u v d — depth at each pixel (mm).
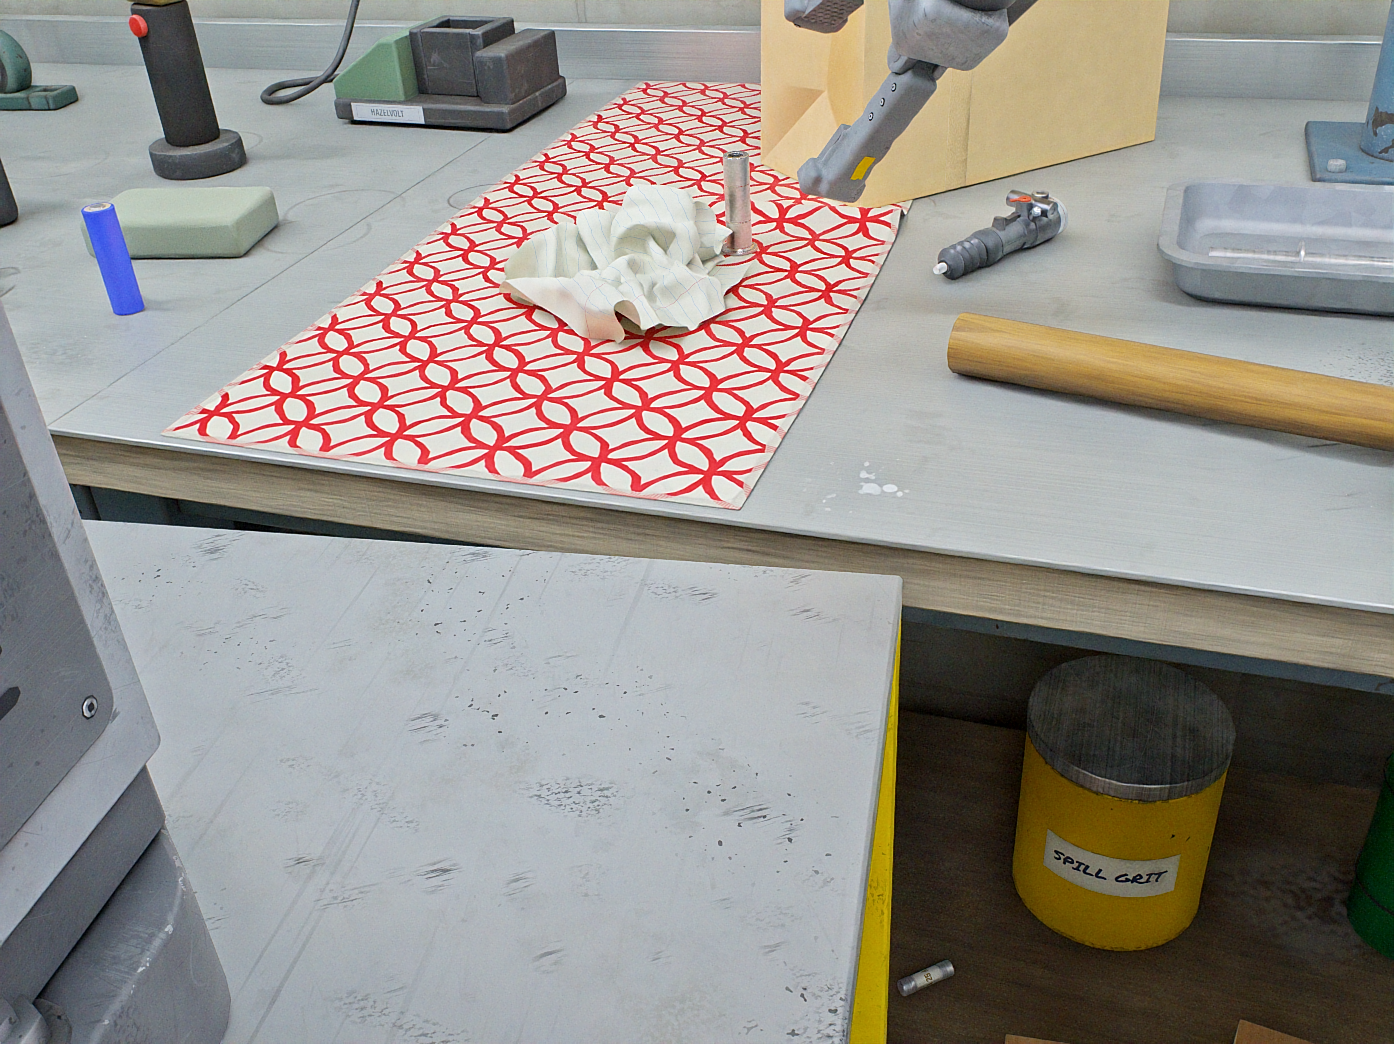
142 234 860
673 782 407
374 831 396
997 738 1415
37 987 290
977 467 586
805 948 351
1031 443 601
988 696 1477
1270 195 790
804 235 840
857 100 839
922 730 1432
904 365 676
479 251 847
